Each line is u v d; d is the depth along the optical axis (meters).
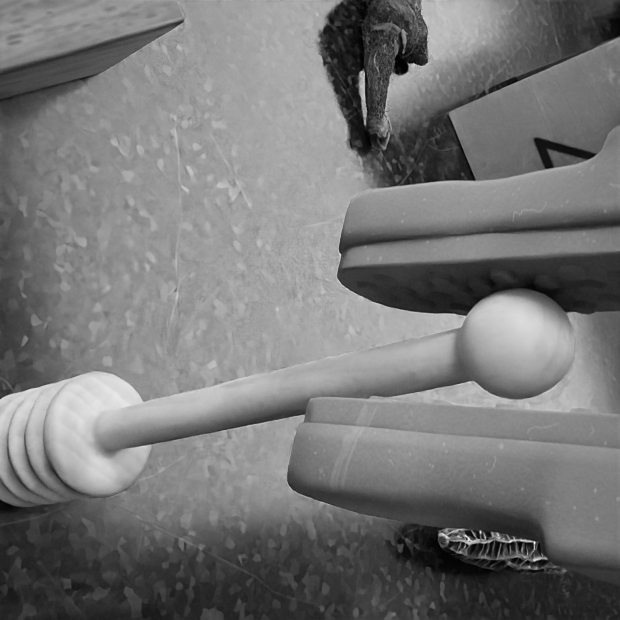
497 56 0.339
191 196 0.224
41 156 0.198
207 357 0.218
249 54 0.248
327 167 0.261
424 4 0.312
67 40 0.178
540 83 0.300
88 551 0.187
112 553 0.191
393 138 0.285
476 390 0.290
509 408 0.100
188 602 0.201
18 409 0.168
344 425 0.112
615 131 0.102
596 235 0.100
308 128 0.259
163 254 0.215
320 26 0.271
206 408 0.143
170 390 0.209
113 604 0.189
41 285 0.192
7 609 0.173
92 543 0.188
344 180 0.265
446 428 0.104
